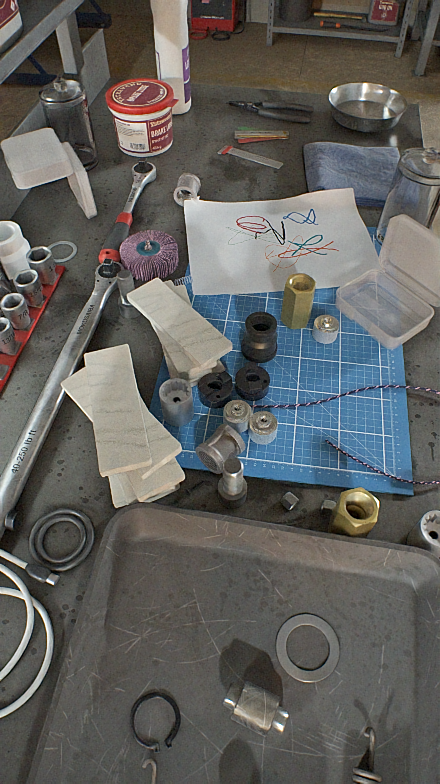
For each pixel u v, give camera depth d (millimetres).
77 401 548
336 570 500
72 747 413
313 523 533
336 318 695
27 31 564
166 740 418
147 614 478
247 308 706
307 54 3301
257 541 499
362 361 653
